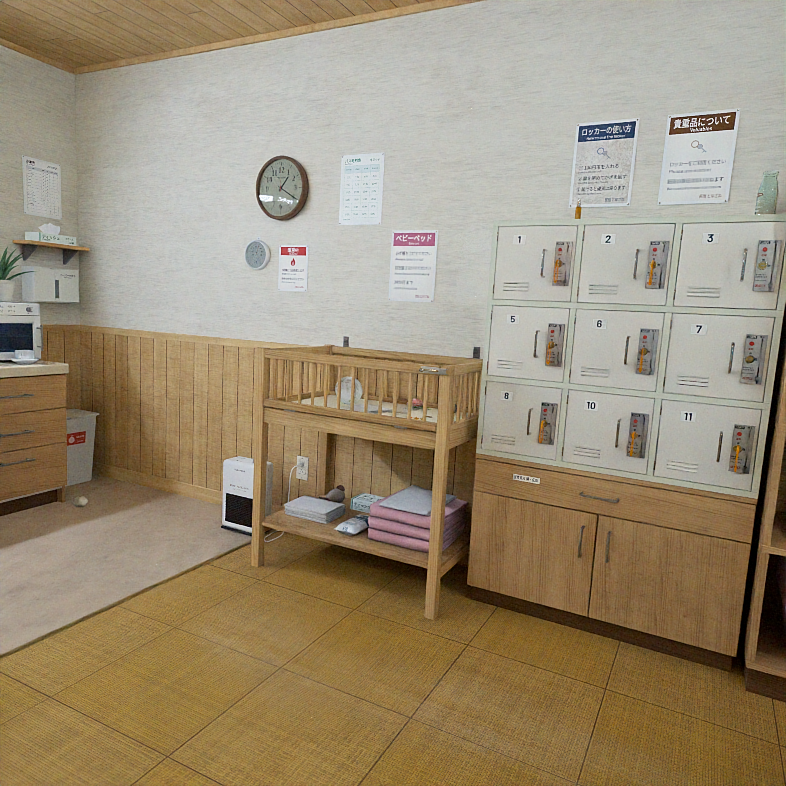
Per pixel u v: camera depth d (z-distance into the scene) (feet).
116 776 4.863
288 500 10.112
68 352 12.538
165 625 7.095
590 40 7.750
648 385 6.767
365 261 9.502
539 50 8.039
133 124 11.470
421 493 8.722
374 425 7.684
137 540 9.504
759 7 6.934
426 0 8.584
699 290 6.457
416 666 6.541
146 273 11.684
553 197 8.124
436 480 7.332
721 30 7.113
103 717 5.520
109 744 5.198
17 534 9.512
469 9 8.409
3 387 9.833
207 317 11.090
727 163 7.185
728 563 6.574
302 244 10.007
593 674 6.589
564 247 7.020
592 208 7.915
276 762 5.084
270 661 6.489
